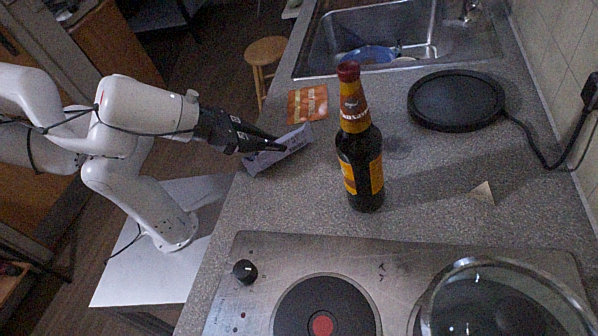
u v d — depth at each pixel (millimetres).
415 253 494
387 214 555
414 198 562
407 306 450
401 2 1024
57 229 1981
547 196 507
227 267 557
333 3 1137
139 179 683
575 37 515
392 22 1073
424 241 509
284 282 515
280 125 775
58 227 1987
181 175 2121
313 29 1037
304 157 688
